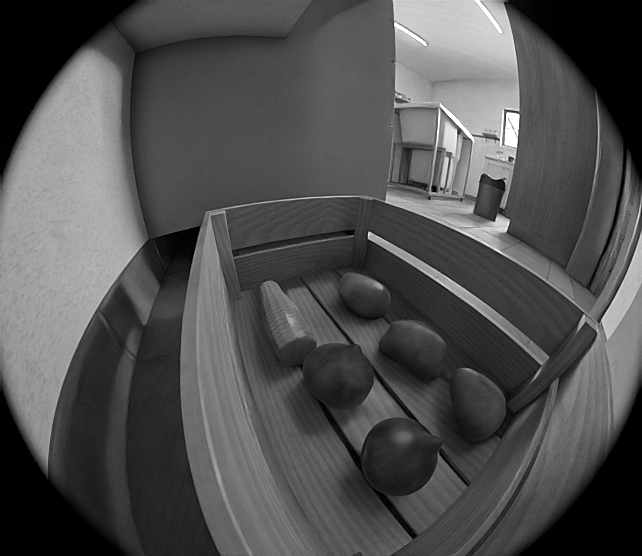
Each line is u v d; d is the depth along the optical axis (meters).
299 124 0.312
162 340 0.223
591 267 0.353
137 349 0.191
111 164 0.142
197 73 0.169
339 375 0.143
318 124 0.325
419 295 0.279
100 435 0.063
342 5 0.137
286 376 0.195
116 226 0.177
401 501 0.085
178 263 0.415
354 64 0.258
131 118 0.156
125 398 0.127
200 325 0.070
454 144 1.519
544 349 0.110
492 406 0.110
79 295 0.097
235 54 0.173
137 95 0.135
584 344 0.058
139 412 0.129
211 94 0.209
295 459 0.123
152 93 0.150
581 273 0.423
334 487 0.102
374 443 0.104
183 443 0.120
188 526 0.051
